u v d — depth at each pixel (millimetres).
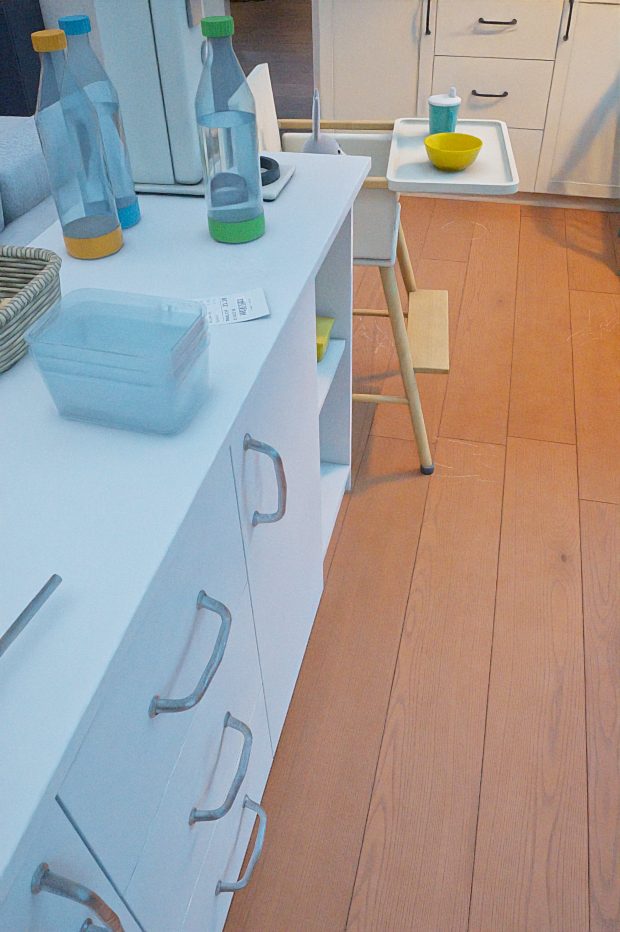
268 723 1196
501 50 2826
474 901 1153
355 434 2053
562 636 1531
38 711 509
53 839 512
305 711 1419
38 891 491
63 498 672
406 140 1690
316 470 1297
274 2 7409
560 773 1309
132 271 1012
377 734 1379
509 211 3186
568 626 1549
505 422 2076
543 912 1136
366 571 1680
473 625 1560
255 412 871
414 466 1946
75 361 845
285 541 1129
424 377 2251
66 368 834
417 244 2955
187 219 1141
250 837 1242
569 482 1883
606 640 1520
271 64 5336
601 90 2839
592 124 2930
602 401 2138
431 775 1315
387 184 1483
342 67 3016
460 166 1507
